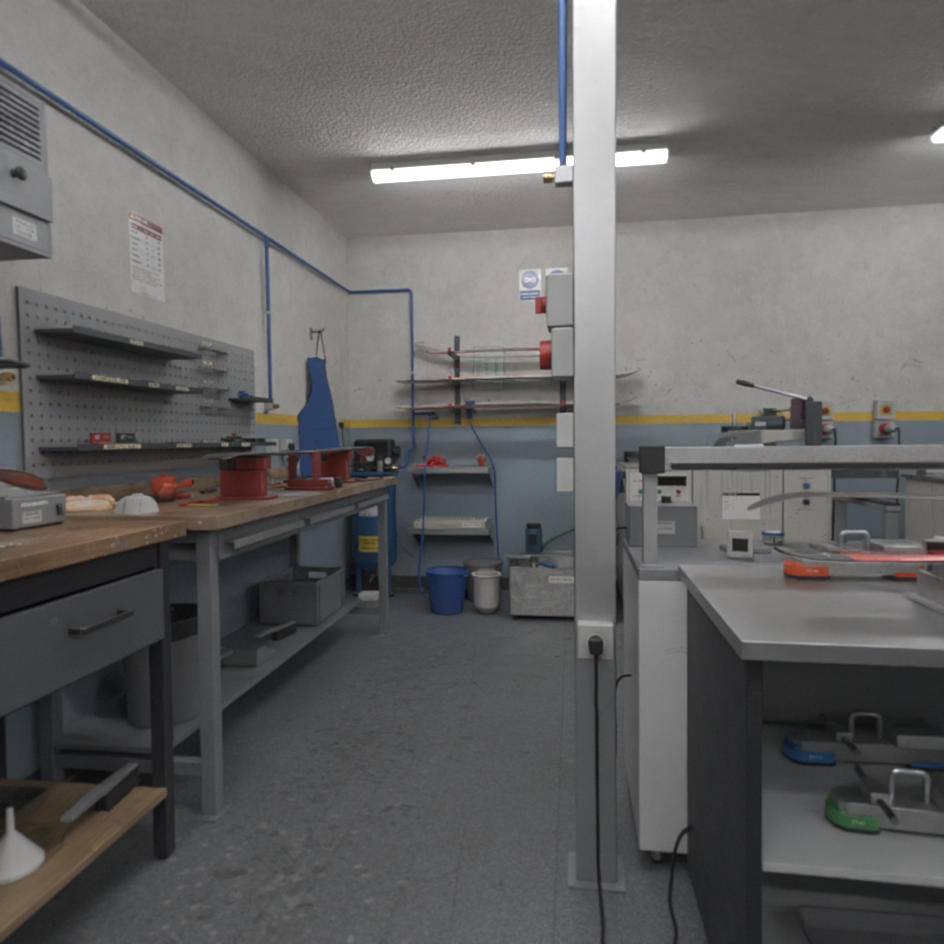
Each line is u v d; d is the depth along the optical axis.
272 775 2.263
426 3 2.335
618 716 2.708
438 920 1.577
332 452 3.149
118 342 2.295
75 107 2.294
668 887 1.685
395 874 1.743
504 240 4.836
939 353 4.456
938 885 1.049
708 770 1.390
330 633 3.908
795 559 1.479
